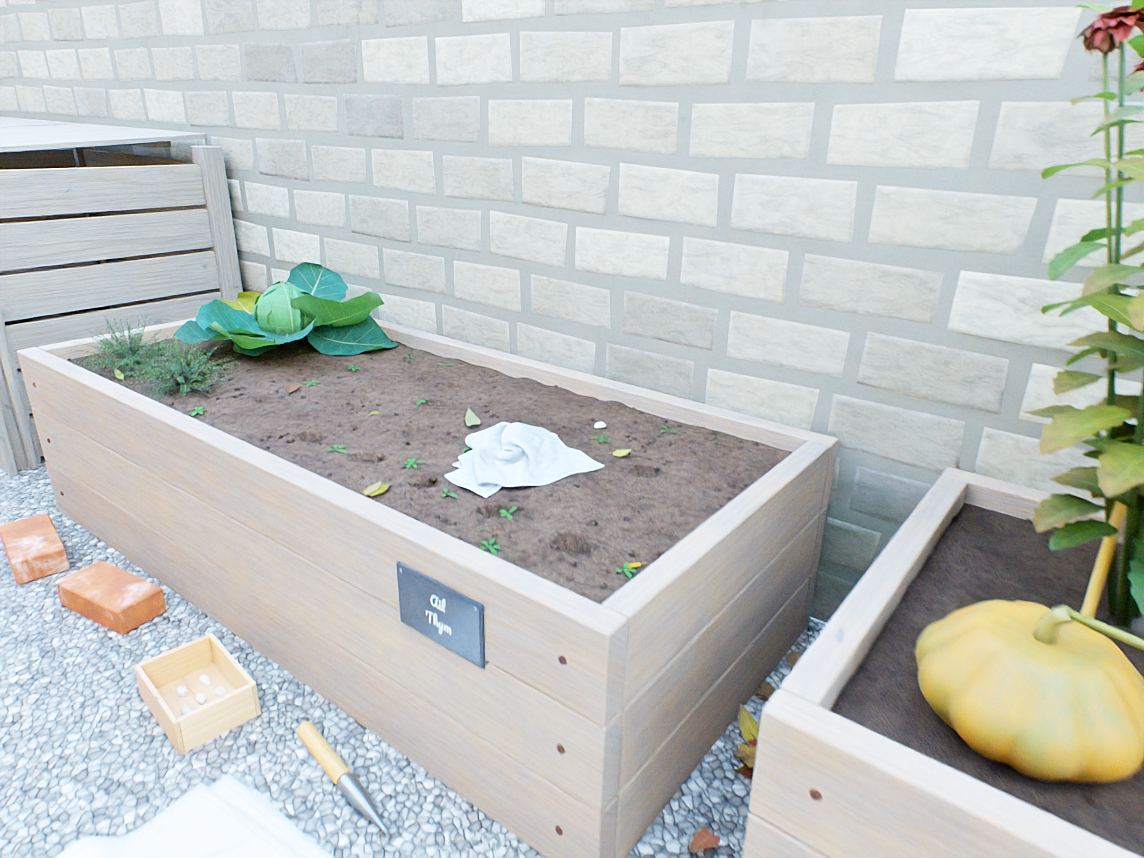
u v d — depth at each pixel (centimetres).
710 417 165.6
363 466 144.6
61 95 319.5
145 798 125.6
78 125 296.2
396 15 197.4
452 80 192.2
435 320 221.8
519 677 108.1
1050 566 119.3
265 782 128.7
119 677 151.4
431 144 203.2
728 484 141.9
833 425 157.4
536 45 174.7
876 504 156.9
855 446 155.9
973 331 136.6
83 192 230.0
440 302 218.4
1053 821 71.4
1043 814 72.0
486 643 110.5
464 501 134.1
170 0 255.1
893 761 77.3
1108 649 81.1
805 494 145.1
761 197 152.9
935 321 140.3
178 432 152.2
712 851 118.5
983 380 138.0
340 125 222.6
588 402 179.1
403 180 213.2
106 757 133.2
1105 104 96.3
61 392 184.2
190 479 155.1
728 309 164.5
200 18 248.1
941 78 128.9
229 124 255.2
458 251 208.4
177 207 276.1
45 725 139.8
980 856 72.8
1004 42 122.5
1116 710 75.7
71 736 137.4
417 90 200.7
